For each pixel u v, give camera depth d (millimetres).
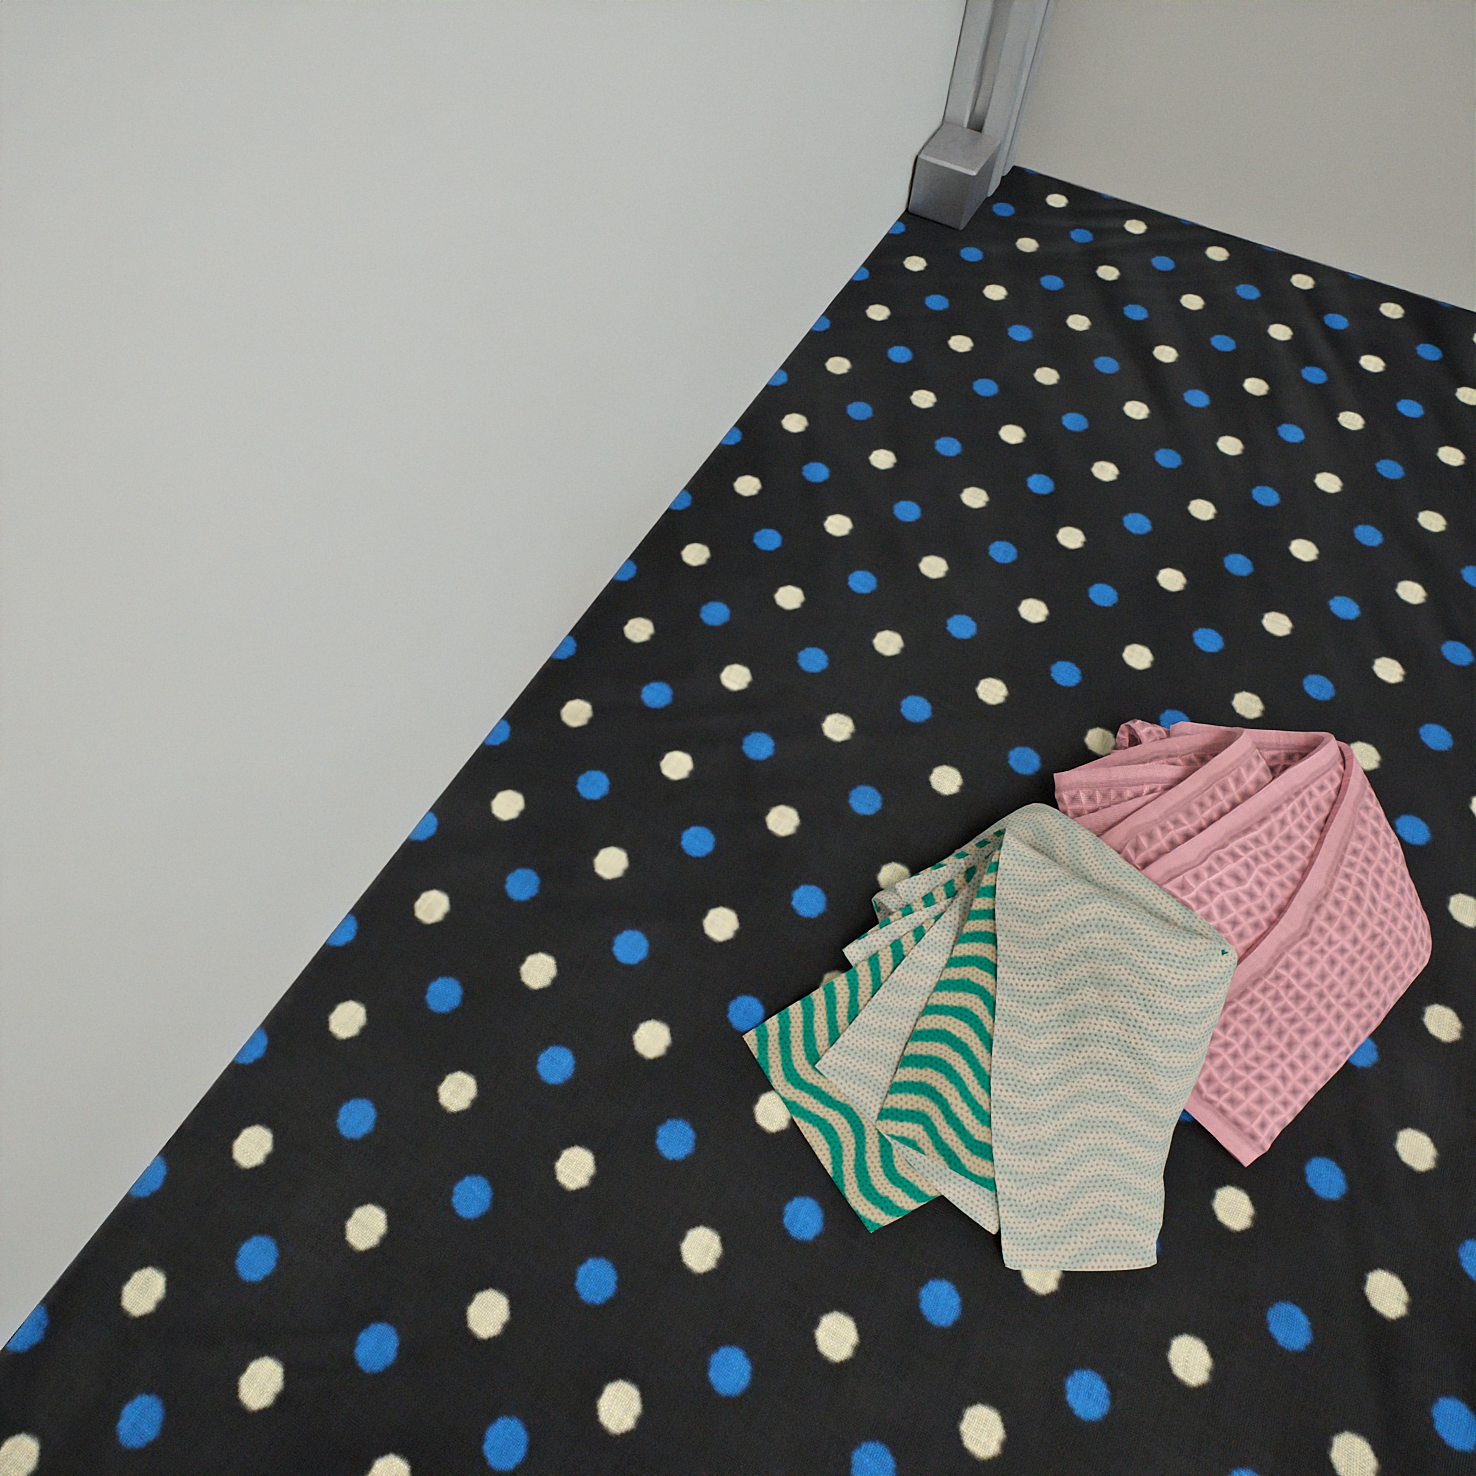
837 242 518
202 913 298
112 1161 314
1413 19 474
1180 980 316
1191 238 584
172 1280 317
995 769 411
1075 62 557
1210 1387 307
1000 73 544
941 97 561
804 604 451
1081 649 441
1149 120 561
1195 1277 321
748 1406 303
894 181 554
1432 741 420
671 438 445
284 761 301
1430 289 556
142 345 199
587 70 281
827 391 518
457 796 402
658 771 409
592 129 295
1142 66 543
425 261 258
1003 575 460
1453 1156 340
